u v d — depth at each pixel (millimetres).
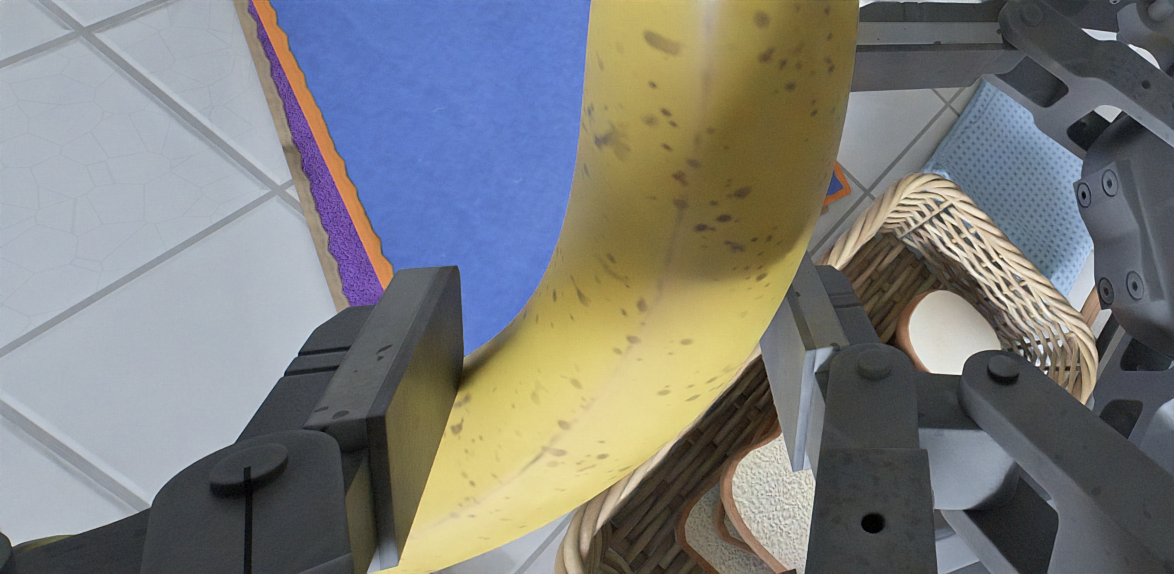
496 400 101
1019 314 441
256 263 290
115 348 262
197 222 285
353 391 76
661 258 81
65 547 60
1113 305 151
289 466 65
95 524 246
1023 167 517
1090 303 517
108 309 265
